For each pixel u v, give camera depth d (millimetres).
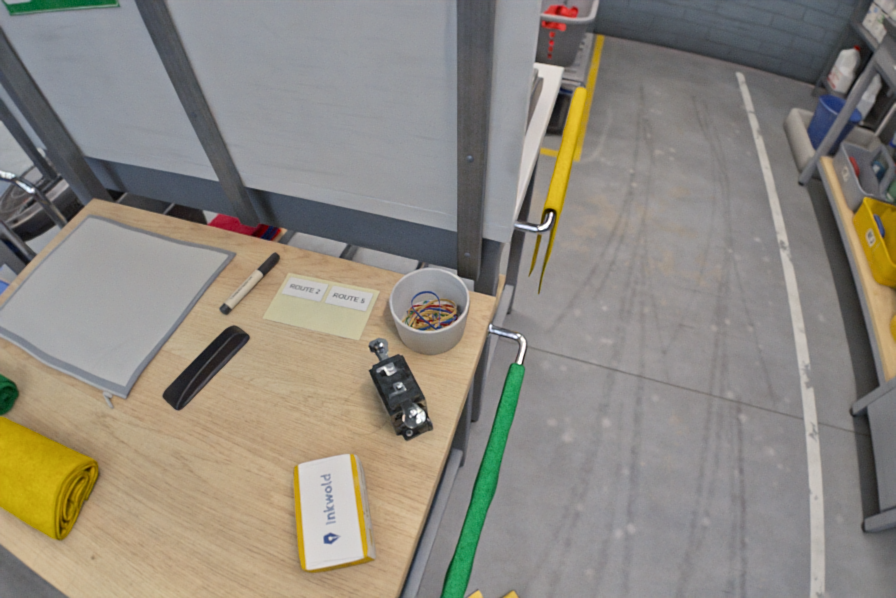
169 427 567
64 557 462
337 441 557
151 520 495
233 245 763
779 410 1376
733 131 2351
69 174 836
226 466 537
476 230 634
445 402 586
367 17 449
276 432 564
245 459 543
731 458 1292
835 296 1652
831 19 2382
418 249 803
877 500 1166
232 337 628
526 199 1172
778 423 1349
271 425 570
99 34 566
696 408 1396
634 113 2436
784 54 2692
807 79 2750
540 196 2010
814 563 1083
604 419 1387
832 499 1187
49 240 1931
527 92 464
